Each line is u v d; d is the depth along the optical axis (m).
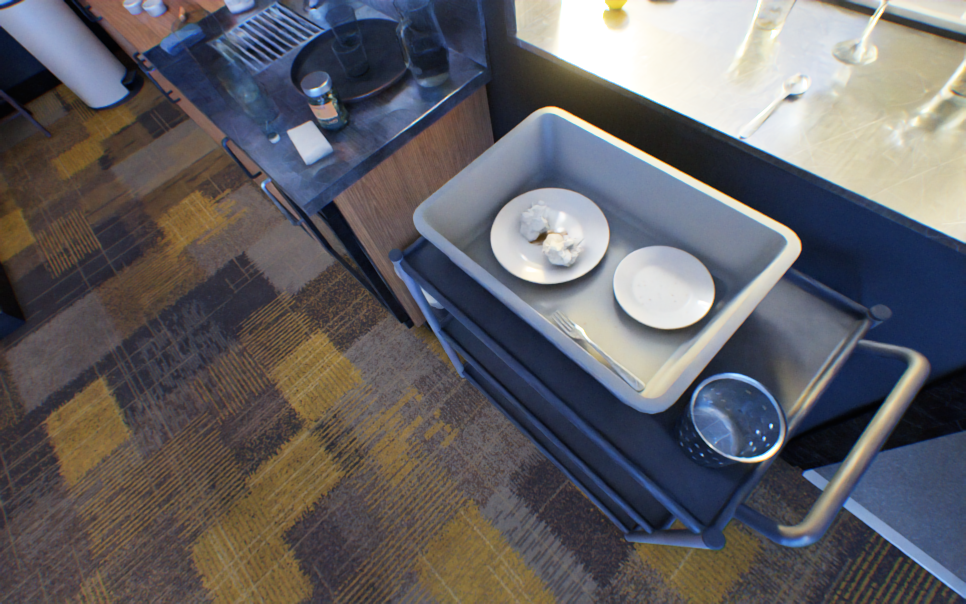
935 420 0.867
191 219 2.317
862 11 0.893
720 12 0.933
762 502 1.370
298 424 1.699
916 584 1.228
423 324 1.823
